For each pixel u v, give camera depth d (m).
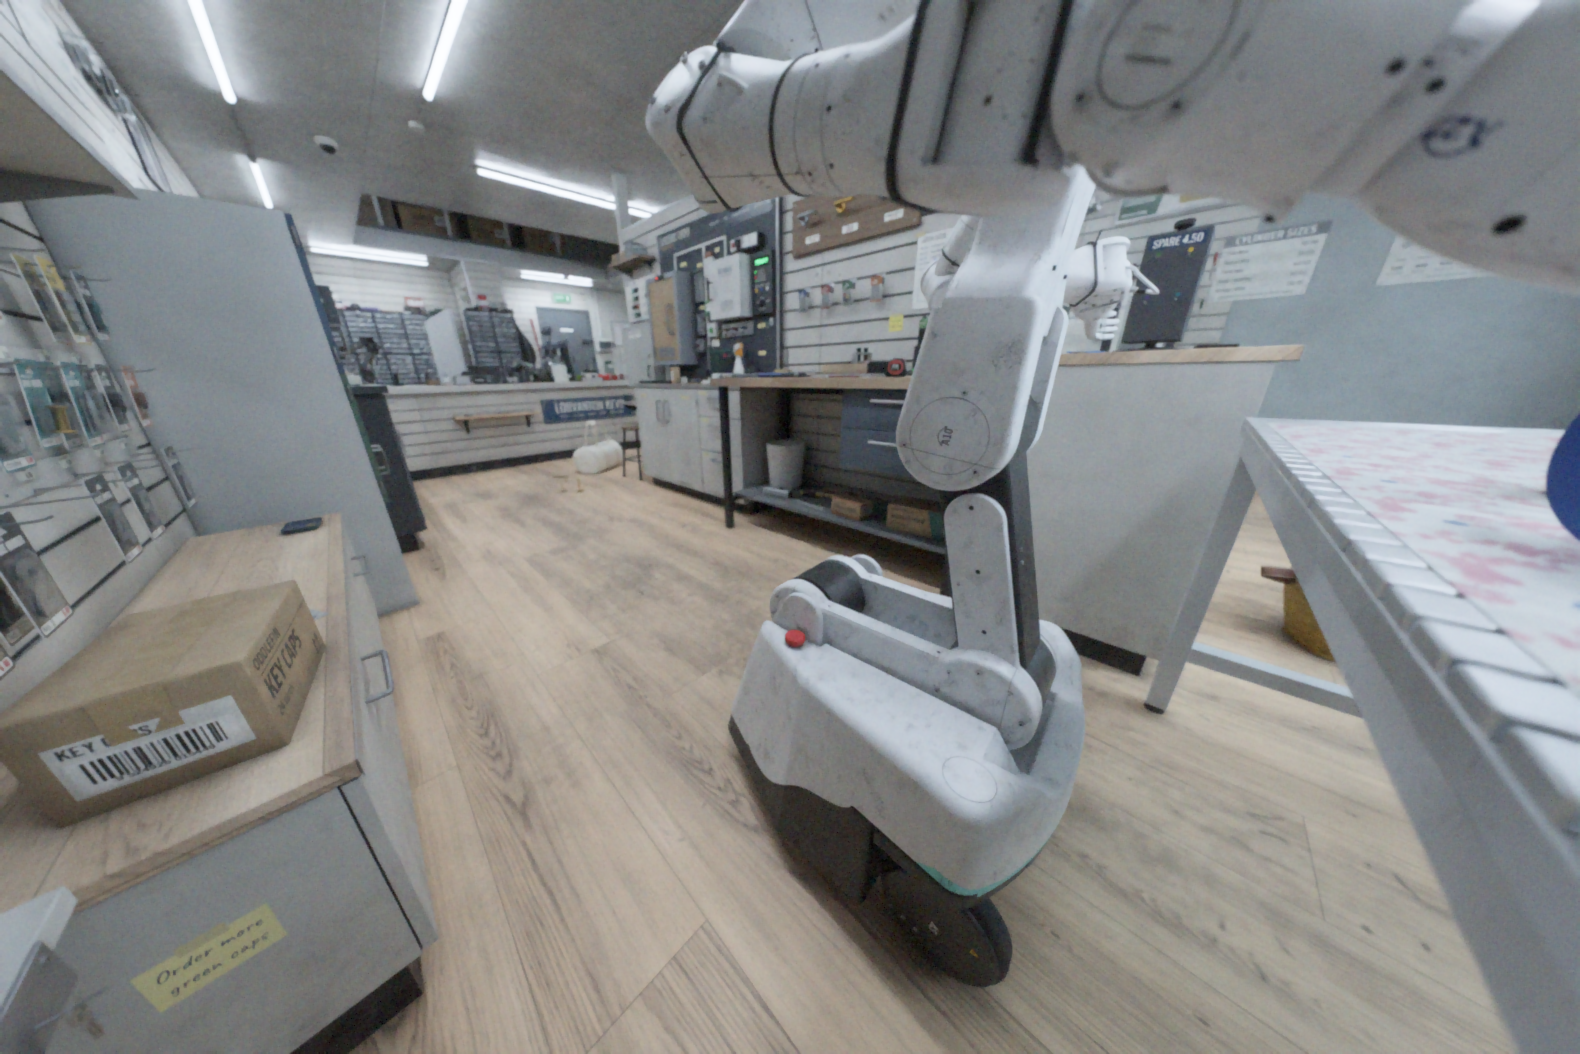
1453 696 0.159
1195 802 0.881
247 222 1.207
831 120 0.275
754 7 0.346
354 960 0.543
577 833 0.845
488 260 5.931
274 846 0.461
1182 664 1.041
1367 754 0.980
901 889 0.644
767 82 0.304
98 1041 0.403
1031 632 0.647
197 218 1.148
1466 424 2.472
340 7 1.814
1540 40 0.134
